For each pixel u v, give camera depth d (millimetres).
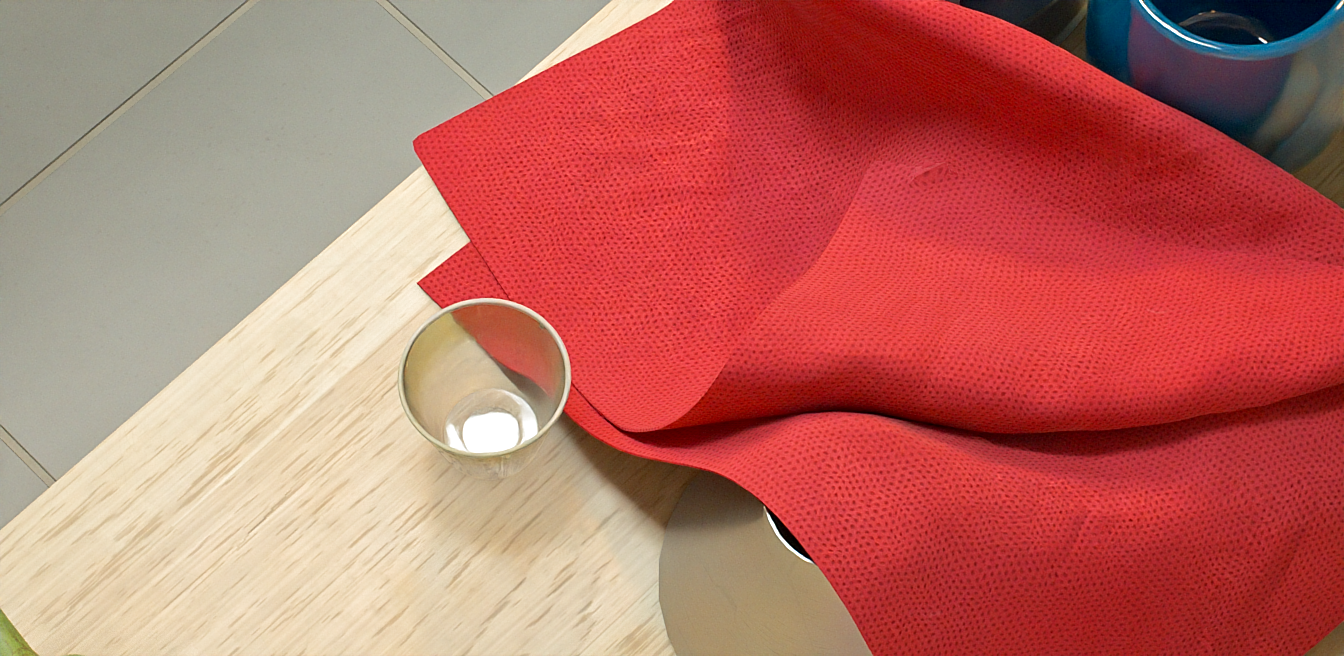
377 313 1094
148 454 1073
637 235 1104
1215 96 1040
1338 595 1034
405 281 1099
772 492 998
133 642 1047
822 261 1053
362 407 1080
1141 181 1052
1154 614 1020
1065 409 1014
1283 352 1016
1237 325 1024
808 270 1047
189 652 1046
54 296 2097
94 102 2154
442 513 1065
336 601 1053
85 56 2168
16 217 2120
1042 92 1043
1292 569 1026
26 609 1051
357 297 1097
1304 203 1041
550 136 1120
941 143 1074
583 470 1072
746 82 1124
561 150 1117
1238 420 1024
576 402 1069
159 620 1050
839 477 999
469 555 1060
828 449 1004
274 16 2181
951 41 1044
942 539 999
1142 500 1016
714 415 1023
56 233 2115
